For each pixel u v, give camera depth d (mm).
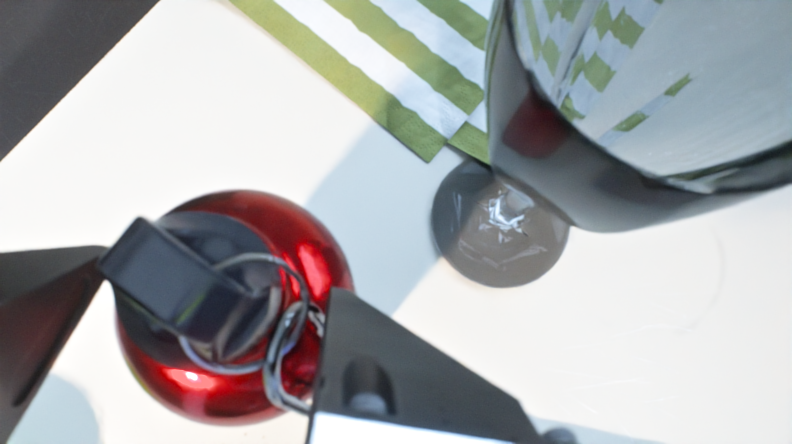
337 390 85
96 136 295
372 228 290
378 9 308
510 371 278
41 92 634
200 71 303
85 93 299
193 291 105
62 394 271
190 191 291
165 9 309
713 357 282
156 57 304
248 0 309
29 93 633
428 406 86
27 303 98
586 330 283
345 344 103
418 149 297
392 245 288
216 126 298
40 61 640
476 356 279
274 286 127
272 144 297
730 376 281
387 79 302
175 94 300
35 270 108
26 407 105
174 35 307
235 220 132
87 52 645
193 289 105
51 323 110
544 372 279
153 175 292
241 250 128
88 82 300
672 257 291
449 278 286
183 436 268
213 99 300
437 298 284
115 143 294
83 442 267
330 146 297
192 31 307
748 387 280
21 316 97
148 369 149
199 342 108
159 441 268
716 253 292
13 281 100
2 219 285
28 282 101
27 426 267
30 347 102
